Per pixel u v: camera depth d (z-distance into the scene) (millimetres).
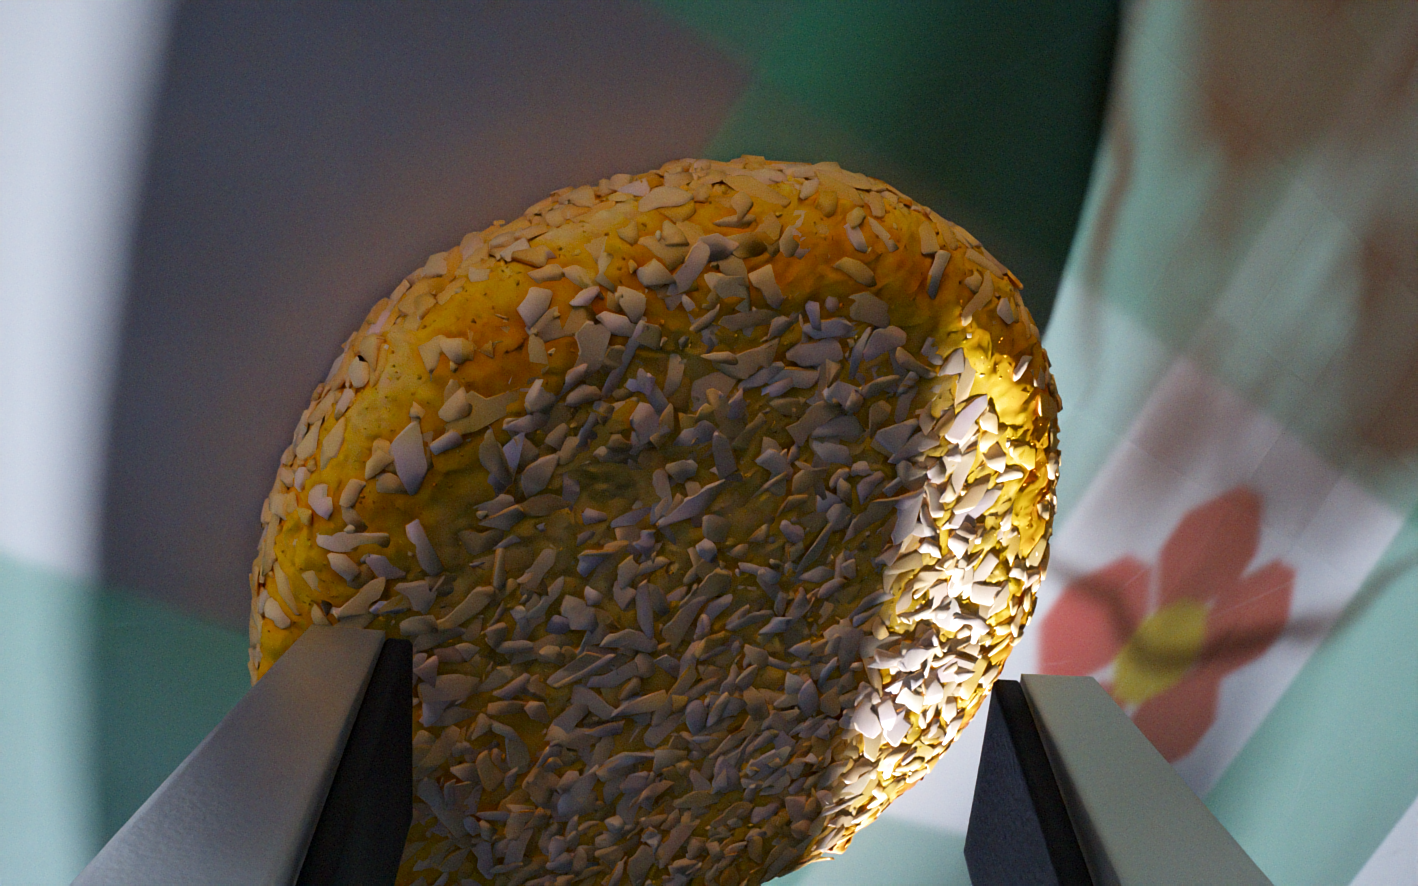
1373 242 177
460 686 129
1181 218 161
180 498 127
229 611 134
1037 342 143
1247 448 184
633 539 130
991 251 152
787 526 136
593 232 120
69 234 112
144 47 108
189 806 89
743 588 138
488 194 126
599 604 132
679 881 152
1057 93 146
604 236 120
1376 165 171
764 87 133
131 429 122
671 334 122
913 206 134
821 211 127
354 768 101
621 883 149
